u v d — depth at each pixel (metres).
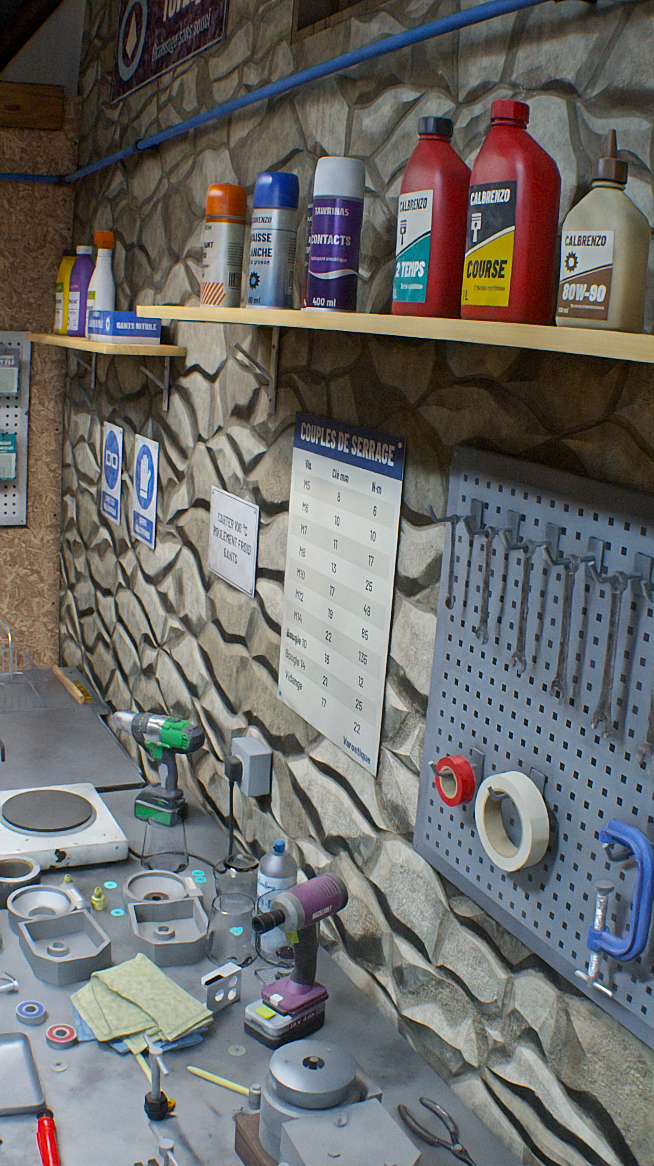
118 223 2.742
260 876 1.735
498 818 1.256
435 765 1.422
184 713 2.390
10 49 4.108
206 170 2.151
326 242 1.320
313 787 1.809
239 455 2.039
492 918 1.346
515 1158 1.285
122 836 2.006
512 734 1.265
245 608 2.043
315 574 1.757
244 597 2.045
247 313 1.411
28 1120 1.289
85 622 3.168
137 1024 1.469
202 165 2.172
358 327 1.142
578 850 1.158
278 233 1.487
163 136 2.233
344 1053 1.228
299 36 1.736
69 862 1.952
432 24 1.267
